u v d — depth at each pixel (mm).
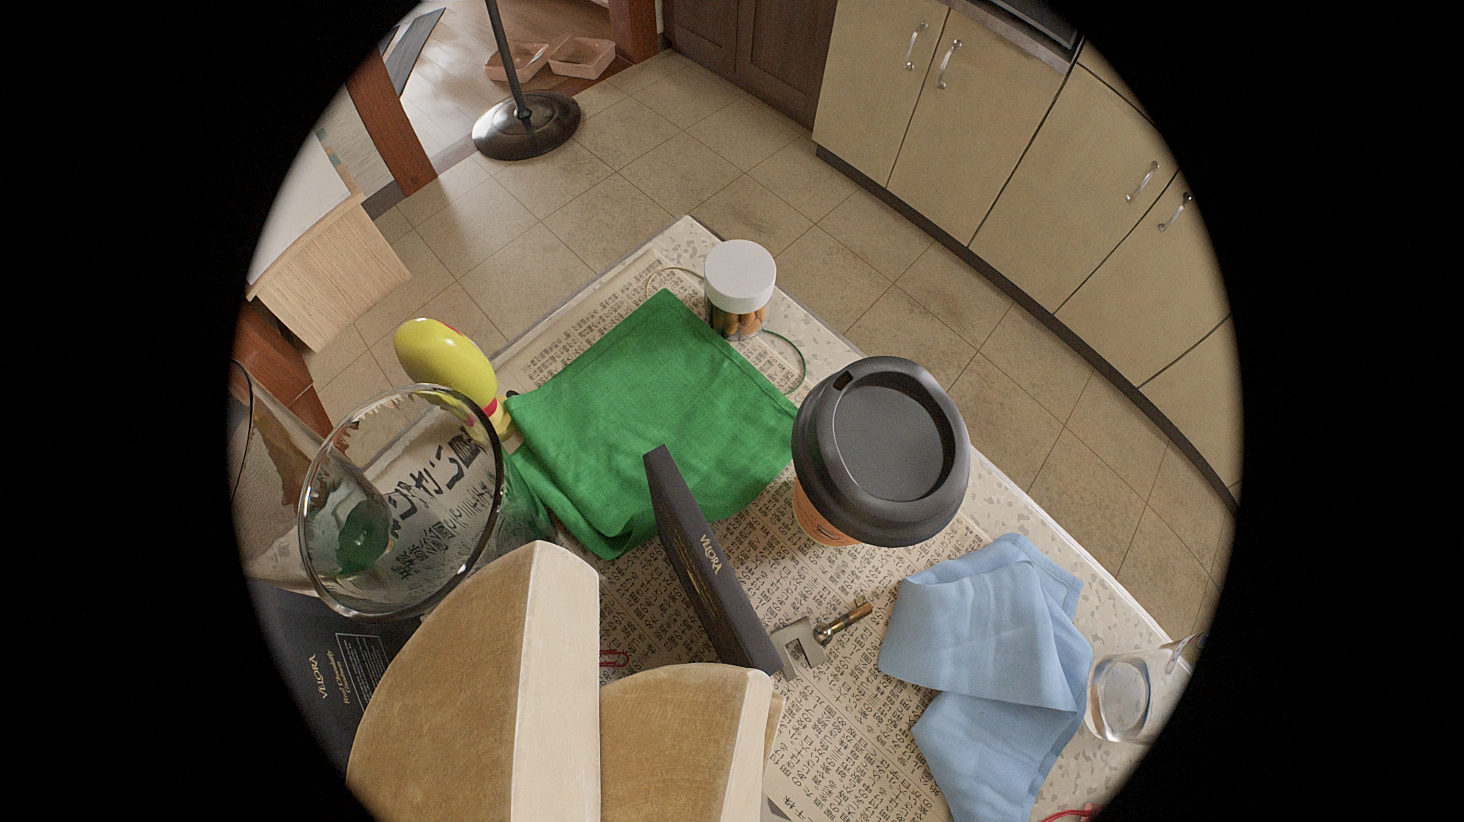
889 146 1201
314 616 165
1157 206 792
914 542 181
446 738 86
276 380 964
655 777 96
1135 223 855
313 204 862
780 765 233
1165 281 873
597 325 333
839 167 1430
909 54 953
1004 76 871
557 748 89
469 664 94
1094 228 936
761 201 1368
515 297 1189
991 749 230
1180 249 801
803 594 268
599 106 1529
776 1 1230
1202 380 919
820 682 250
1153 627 267
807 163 1450
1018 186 1014
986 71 892
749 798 107
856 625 262
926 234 1354
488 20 1815
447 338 212
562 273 1226
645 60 1662
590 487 279
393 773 85
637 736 102
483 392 243
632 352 321
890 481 183
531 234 1278
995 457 1079
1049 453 1090
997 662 236
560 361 320
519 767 79
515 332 1147
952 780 219
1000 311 1255
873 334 1197
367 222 1005
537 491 269
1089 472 1076
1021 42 773
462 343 220
